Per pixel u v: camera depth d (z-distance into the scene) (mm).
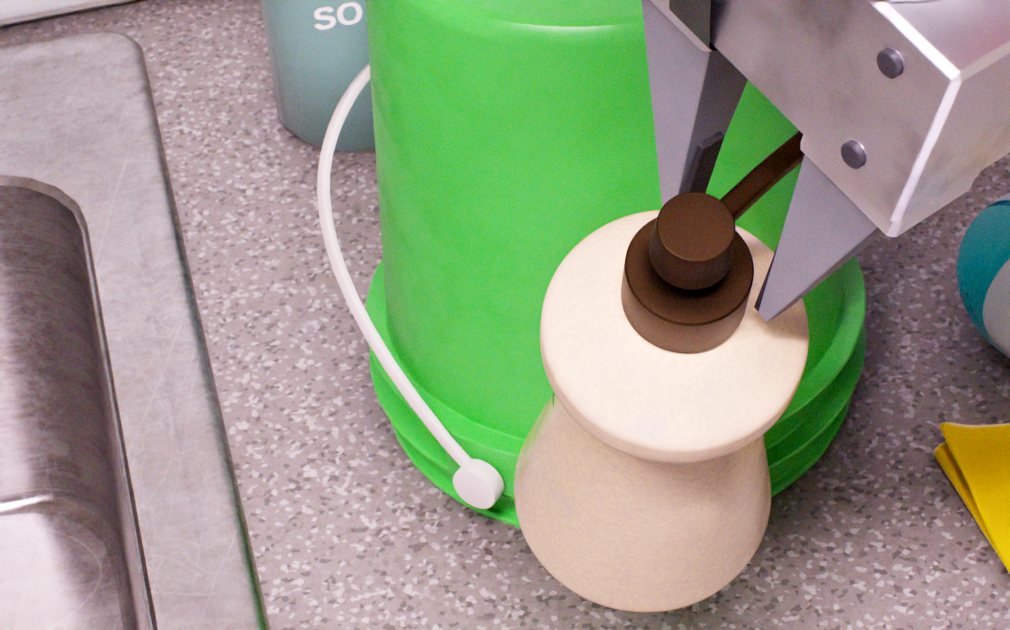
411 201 830
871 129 515
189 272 1002
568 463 682
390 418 896
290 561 873
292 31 1027
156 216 1027
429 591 857
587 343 627
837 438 902
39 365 1112
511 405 848
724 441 625
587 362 627
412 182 824
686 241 589
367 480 902
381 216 871
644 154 780
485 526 880
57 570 1121
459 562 867
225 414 935
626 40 756
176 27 1145
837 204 560
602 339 625
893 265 976
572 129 775
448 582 860
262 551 877
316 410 933
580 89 766
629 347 621
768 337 629
